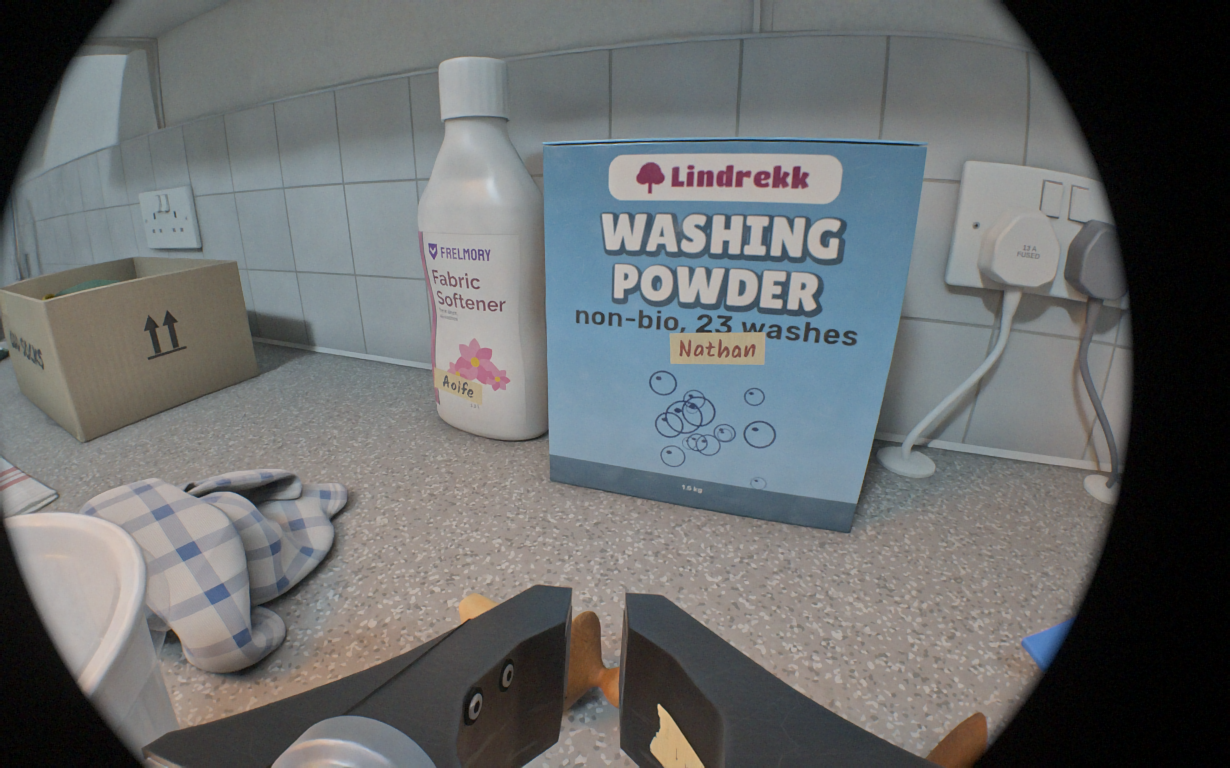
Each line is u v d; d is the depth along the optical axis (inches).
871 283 9.26
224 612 7.50
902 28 11.79
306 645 8.40
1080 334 11.90
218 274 19.03
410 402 18.50
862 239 9.07
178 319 17.84
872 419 10.07
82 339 14.85
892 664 7.71
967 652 7.68
